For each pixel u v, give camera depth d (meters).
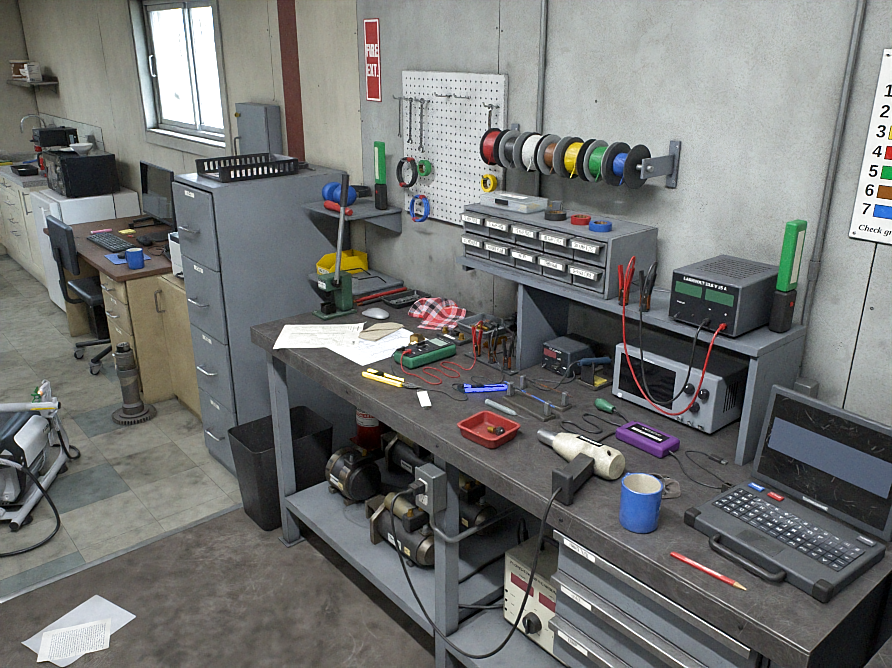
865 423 1.473
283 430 2.799
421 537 2.451
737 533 1.491
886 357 1.720
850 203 1.704
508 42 2.377
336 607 2.635
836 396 1.830
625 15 2.035
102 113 5.585
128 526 3.080
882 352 1.725
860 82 1.631
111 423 3.917
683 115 1.971
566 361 2.236
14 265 6.718
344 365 2.349
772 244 1.866
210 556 2.898
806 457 1.572
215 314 3.111
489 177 2.494
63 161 5.056
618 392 2.108
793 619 1.311
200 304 3.216
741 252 1.935
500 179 2.517
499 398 2.129
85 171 5.159
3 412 3.290
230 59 3.839
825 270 1.781
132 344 3.986
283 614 2.603
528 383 2.222
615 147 1.984
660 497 1.524
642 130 2.077
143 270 3.912
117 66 5.118
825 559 1.412
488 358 2.350
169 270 3.978
